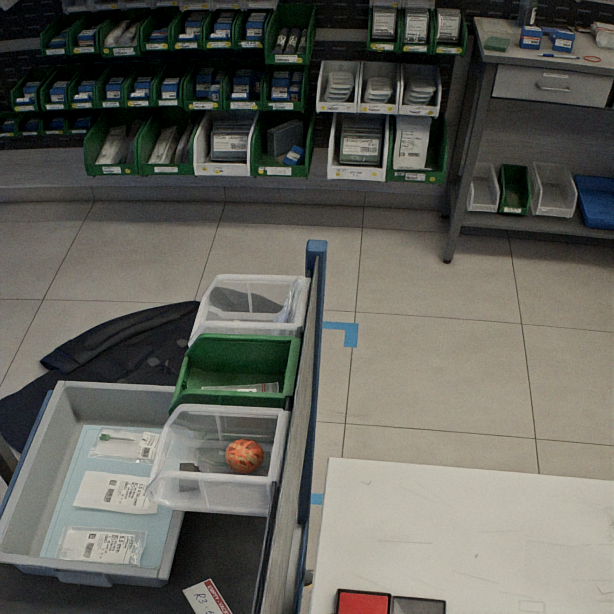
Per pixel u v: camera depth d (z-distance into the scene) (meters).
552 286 2.550
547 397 2.246
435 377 2.321
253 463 0.715
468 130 2.486
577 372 2.300
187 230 2.869
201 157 2.505
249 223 2.869
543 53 1.827
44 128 2.603
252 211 2.919
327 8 2.120
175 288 2.658
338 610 0.896
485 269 2.622
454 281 2.589
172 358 2.401
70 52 2.169
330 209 2.895
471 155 2.194
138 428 1.132
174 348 2.435
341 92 2.246
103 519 1.039
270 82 2.320
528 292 2.536
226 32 2.106
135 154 2.450
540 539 0.946
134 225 2.916
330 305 2.549
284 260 2.713
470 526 0.965
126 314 2.592
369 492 1.007
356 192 2.832
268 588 0.584
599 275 2.577
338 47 2.257
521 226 2.431
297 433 0.764
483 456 2.130
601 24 1.903
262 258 2.729
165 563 0.901
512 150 2.530
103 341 2.440
